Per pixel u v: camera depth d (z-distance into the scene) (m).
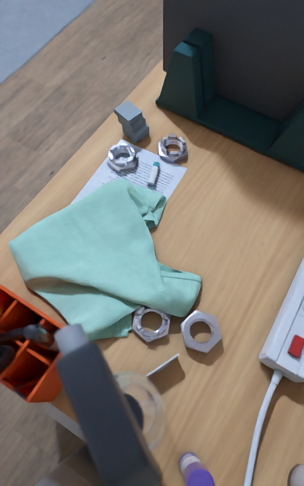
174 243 0.480
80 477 0.515
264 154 0.555
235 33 0.485
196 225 0.494
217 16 0.478
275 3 0.424
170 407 0.389
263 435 0.378
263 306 0.443
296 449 0.373
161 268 0.458
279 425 0.383
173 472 0.361
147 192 0.501
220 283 0.456
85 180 0.525
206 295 0.448
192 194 0.517
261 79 0.523
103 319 0.406
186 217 0.499
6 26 1.608
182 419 0.384
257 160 0.549
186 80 0.517
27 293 0.444
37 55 1.529
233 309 0.440
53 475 0.458
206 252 0.475
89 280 0.424
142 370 0.405
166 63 0.599
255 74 0.522
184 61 0.492
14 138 1.314
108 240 0.467
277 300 0.447
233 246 0.480
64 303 0.430
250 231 0.491
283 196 0.519
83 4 1.698
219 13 0.473
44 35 1.585
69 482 0.465
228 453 0.370
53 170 1.251
